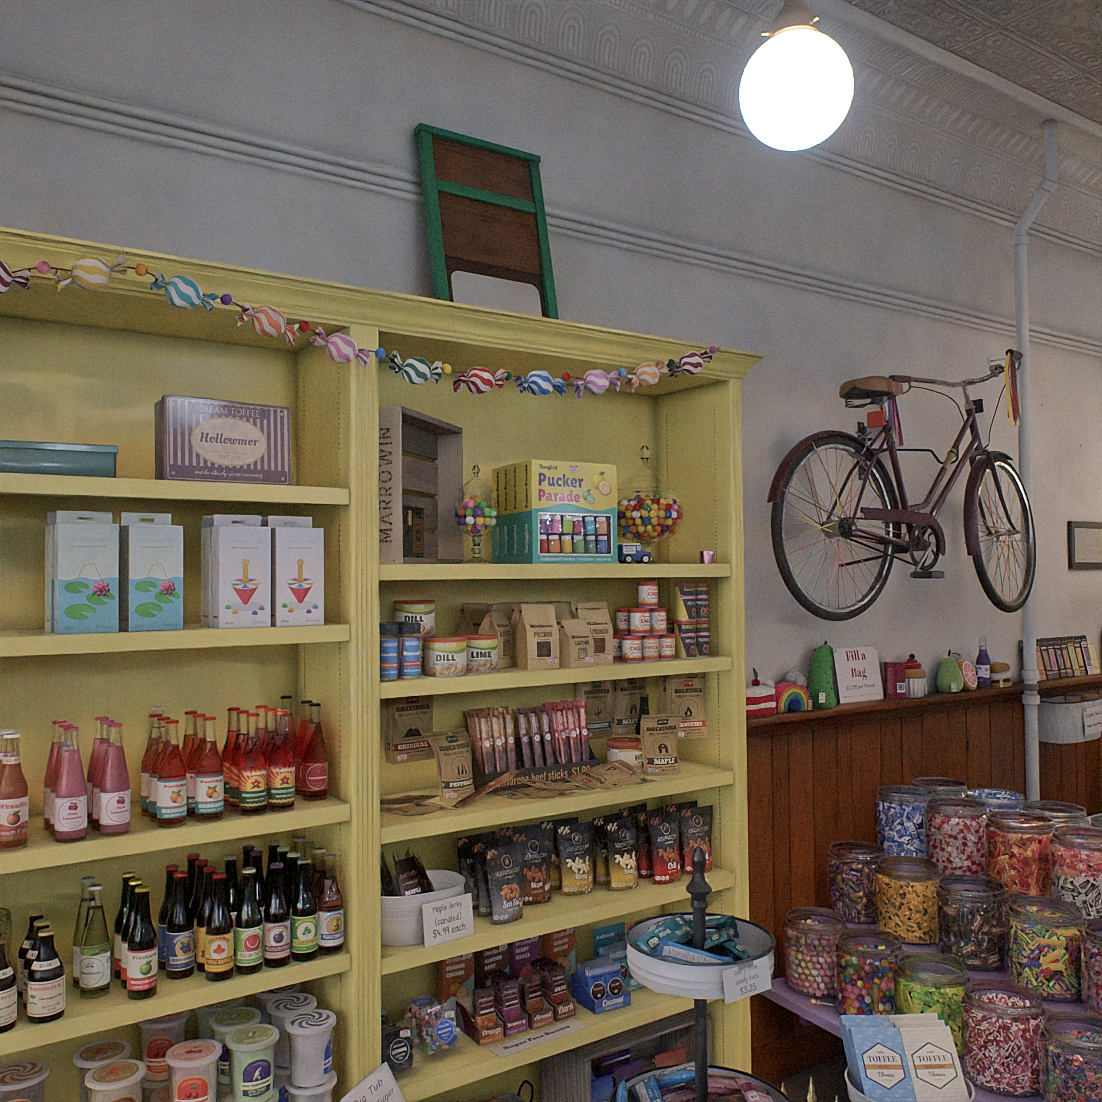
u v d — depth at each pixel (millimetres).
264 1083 2330
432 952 2588
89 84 2550
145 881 2531
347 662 2501
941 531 3970
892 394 3946
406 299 2543
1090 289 5340
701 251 3716
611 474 2981
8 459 2146
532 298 3125
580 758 3118
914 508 3952
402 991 2921
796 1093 3709
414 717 2898
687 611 3164
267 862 2708
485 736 2950
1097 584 5291
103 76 2569
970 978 3242
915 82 4144
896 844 3886
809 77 1501
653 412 3530
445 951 2609
